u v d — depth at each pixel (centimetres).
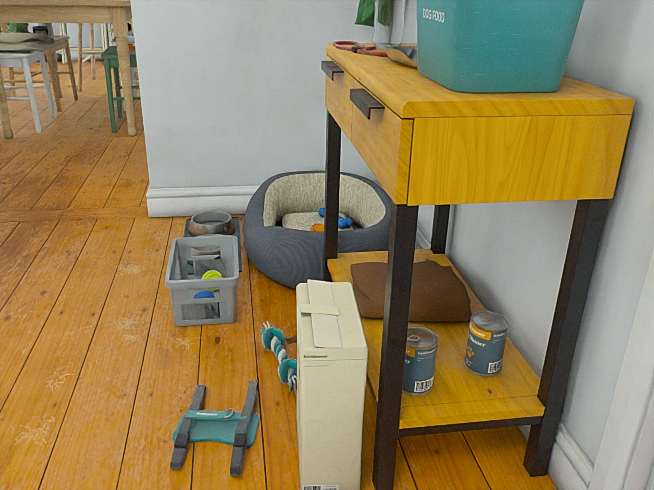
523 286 132.5
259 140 236.9
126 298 183.2
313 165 244.5
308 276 182.3
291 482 119.1
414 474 121.7
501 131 89.0
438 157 89.2
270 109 232.5
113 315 174.2
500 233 142.9
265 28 220.1
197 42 218.5
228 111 230.4
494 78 90.4
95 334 165.1
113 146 335.4
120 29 329.7
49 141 341.9
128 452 125.5
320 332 104.5
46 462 122.5
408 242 94.8
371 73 106.9
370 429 133.3
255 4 216.3
